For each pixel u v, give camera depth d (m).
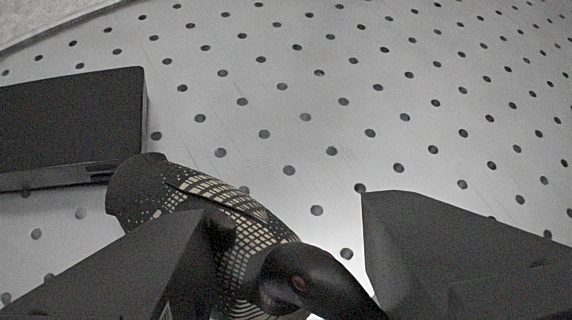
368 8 0.302
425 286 0.070
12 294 0.169
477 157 0.234
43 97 0.208
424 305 0.069
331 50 0.272
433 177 0.224
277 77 0.255
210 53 0.262
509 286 0.053
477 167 0.230
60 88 0.212
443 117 0.248
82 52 0.257
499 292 0.052
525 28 0.314
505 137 0.244
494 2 0.329
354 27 0.288
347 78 0.259
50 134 0.196
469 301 0.051
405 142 0.235
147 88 0.243
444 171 0.226
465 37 0.295
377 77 0.262
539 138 0.247
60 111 0.204
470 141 0.240
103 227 0.193
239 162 0.220
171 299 0.082
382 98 0.252
